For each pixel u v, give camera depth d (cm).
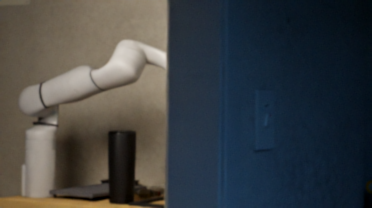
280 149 185.1
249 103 173.6
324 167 203.9
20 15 333.5
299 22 191.6
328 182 205.9
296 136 191.3
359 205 222.2
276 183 183.9
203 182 165.1
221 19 163.3
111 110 312.9
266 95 177.4
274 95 180.3
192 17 166.0
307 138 196.0
